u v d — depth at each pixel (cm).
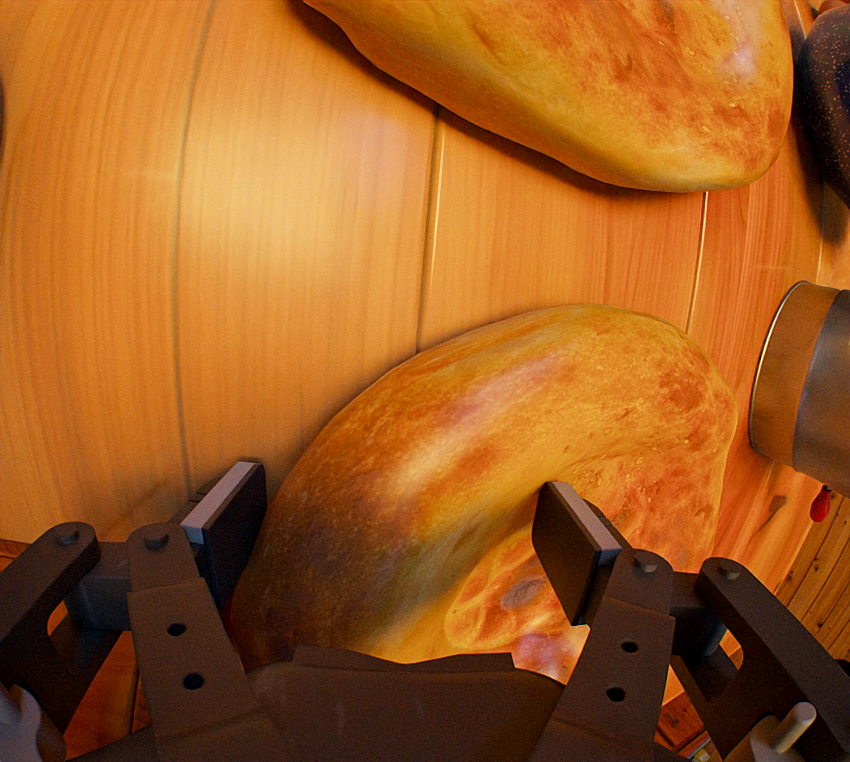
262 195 9.4
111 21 6.3
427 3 6.3
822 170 16.5
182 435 10.4
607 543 7.9
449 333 12.3
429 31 6.9
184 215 8.9
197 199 8.9
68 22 5.6
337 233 10.4
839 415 14.3
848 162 12.9
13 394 8.2
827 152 14.5
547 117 8.5
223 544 7.9
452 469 8.6
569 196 12.3
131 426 9.8
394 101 9.7
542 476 10.4
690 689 5.7
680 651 6.4
